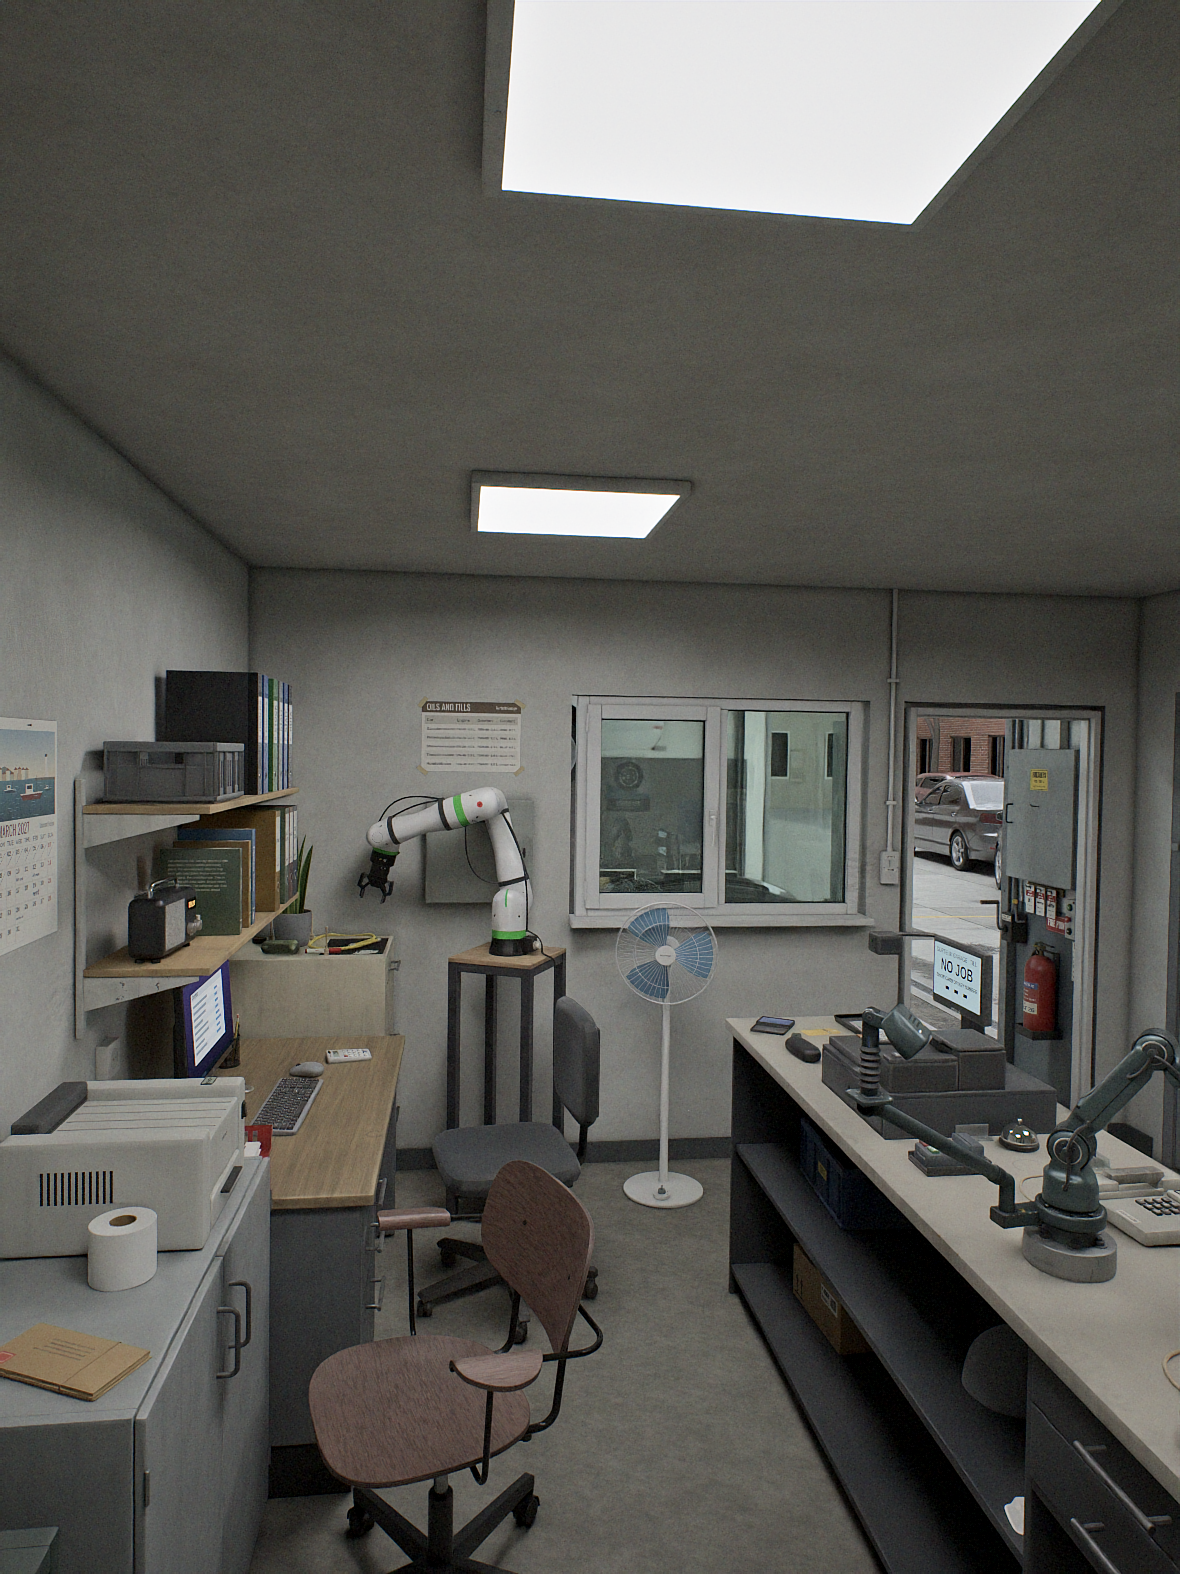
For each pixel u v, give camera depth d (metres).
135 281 1.633
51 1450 1.394
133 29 1.061
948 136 1.164
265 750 3.073
